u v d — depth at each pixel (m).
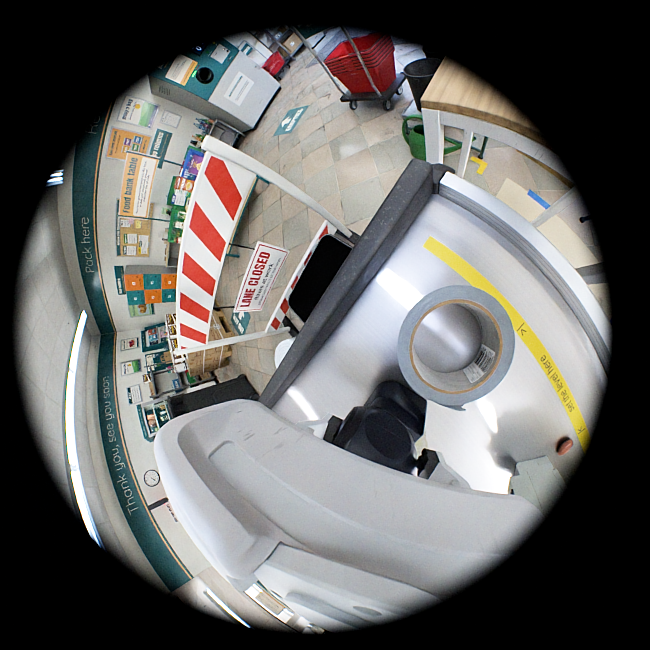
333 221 0.759
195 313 0.629
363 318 0.198
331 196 1.028
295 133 1.087
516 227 0.062
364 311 0.196
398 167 0.684
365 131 0.711
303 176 1.146
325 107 0.804
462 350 0.128
